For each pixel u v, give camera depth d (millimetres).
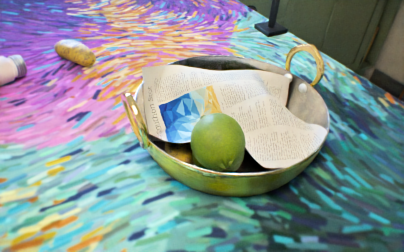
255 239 389
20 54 683
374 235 402
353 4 1832
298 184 457
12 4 877
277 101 492
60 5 889
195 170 387
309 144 472
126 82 625
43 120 530
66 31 774
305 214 420
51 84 607
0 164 456
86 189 431
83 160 470
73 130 516
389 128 561
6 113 539
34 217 396
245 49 752
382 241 396
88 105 566
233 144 366
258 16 902
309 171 476
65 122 529
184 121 492
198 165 434
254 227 401
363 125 563
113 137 509
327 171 478
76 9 874
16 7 863
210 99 522
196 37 785
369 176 475
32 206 408
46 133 508
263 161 455
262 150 466
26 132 507
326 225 409
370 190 455
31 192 423
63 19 823
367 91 645
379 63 2265
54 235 380
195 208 418
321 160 494
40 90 591
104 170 457
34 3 890
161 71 548
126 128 526
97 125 528
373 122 571
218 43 767
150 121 524
